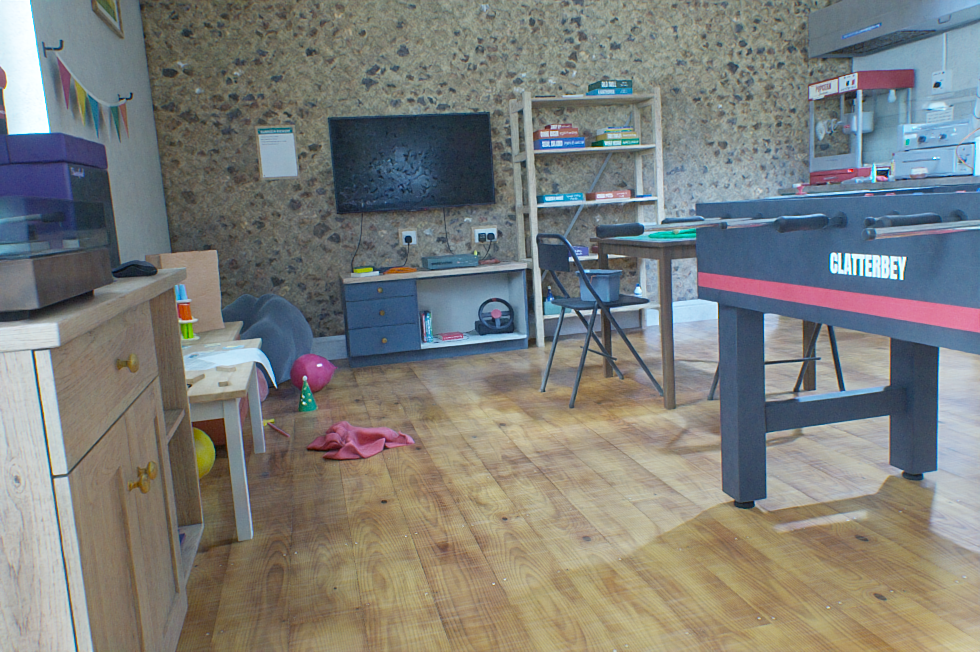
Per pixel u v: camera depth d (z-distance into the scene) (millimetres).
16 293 1010
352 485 2690
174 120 4708
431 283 5152
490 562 2042
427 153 4953
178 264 3328
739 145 5631
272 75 4813
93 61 3343
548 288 5227
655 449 2862
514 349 4989
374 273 4702
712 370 4065
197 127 4743
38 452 1003
